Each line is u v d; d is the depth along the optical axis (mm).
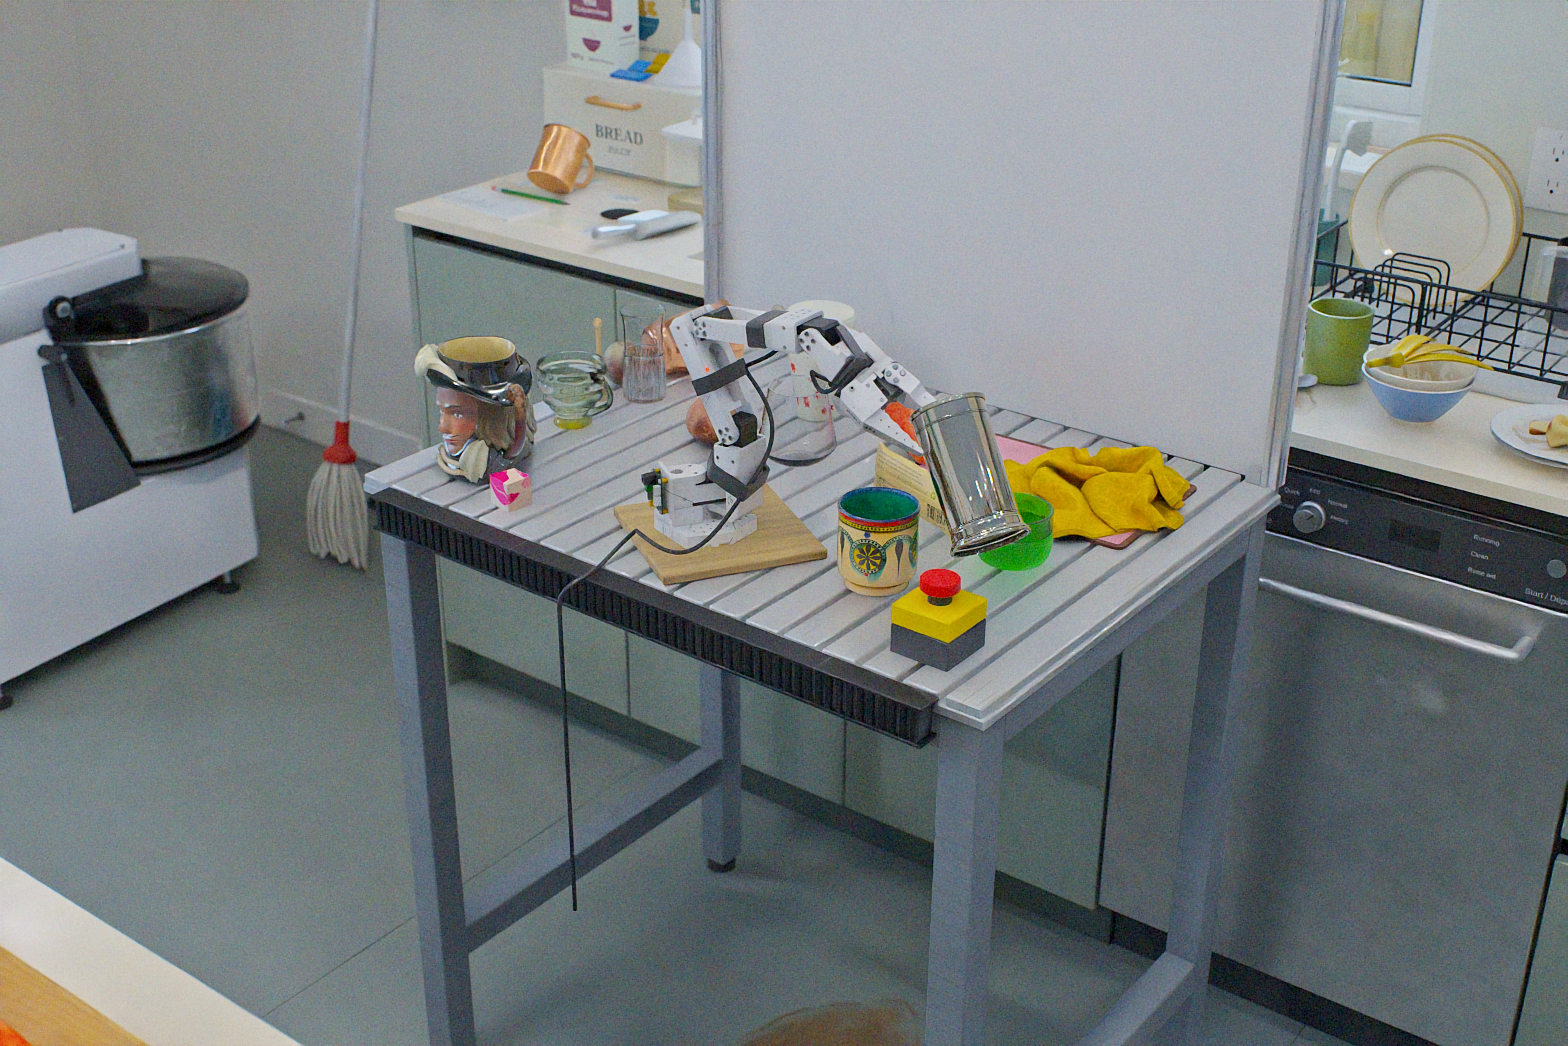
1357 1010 2543
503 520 2120
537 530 2097
